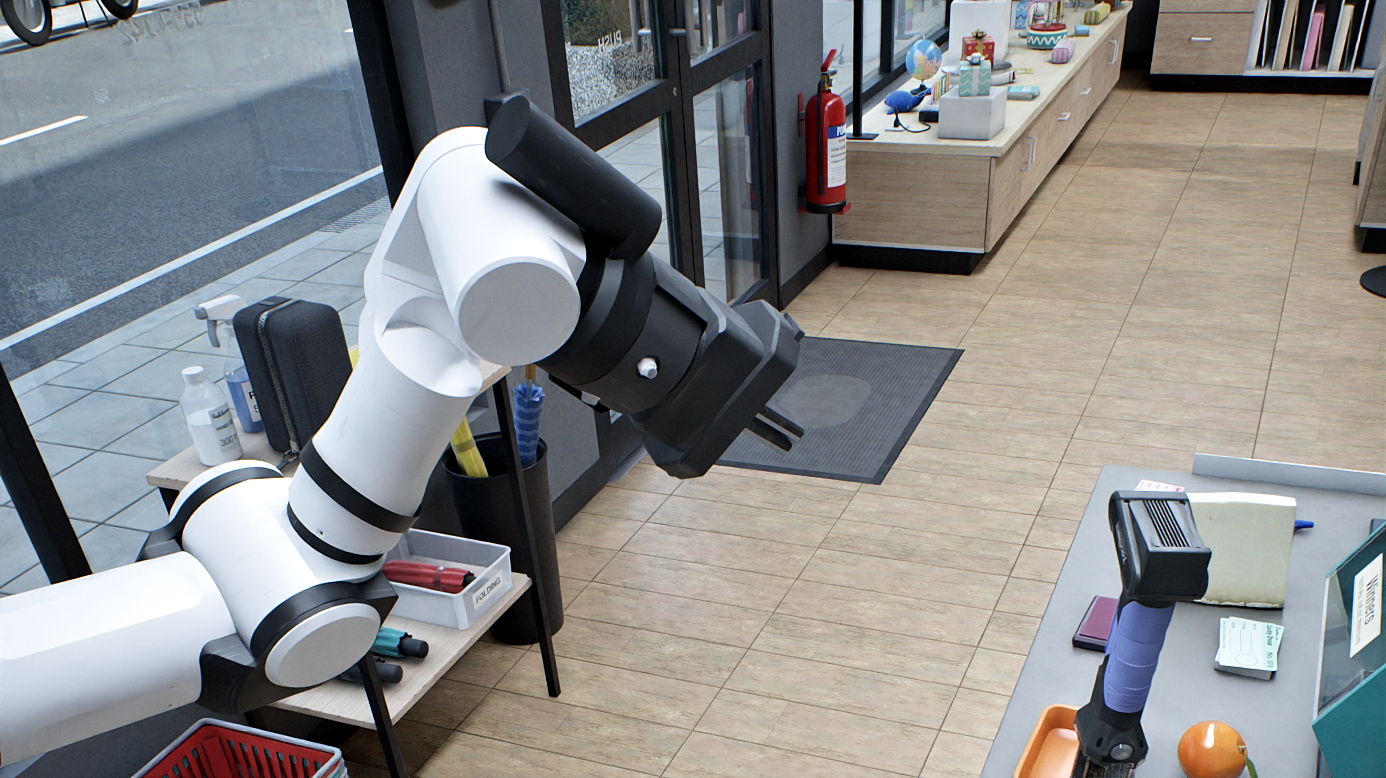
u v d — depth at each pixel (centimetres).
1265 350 416.9
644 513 353.3
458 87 268.4
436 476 289.8
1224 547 134.0
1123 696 88.8
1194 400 390.0
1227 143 617.1
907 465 366.9
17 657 67.9
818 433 385.9
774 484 362.4
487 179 63.3
